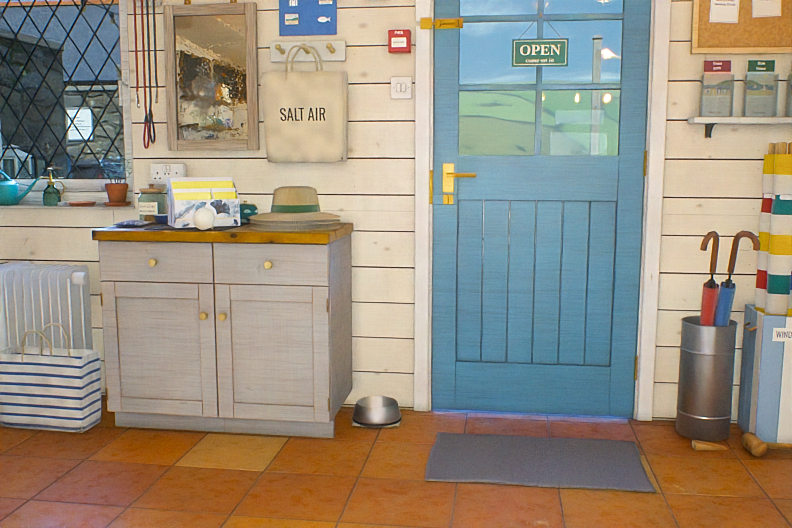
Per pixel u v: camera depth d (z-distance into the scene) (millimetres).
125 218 3374
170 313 2943
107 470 2657
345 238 3122
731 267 2782
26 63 3530
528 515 2330
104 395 3503
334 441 2944
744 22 2916
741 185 3010
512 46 3048
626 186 3070
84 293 3348
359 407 3124
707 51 2944
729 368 2911
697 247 3065
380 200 3211
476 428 3088
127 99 3469
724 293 2818
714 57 2959
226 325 2911
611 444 2891
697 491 2493
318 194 3249
